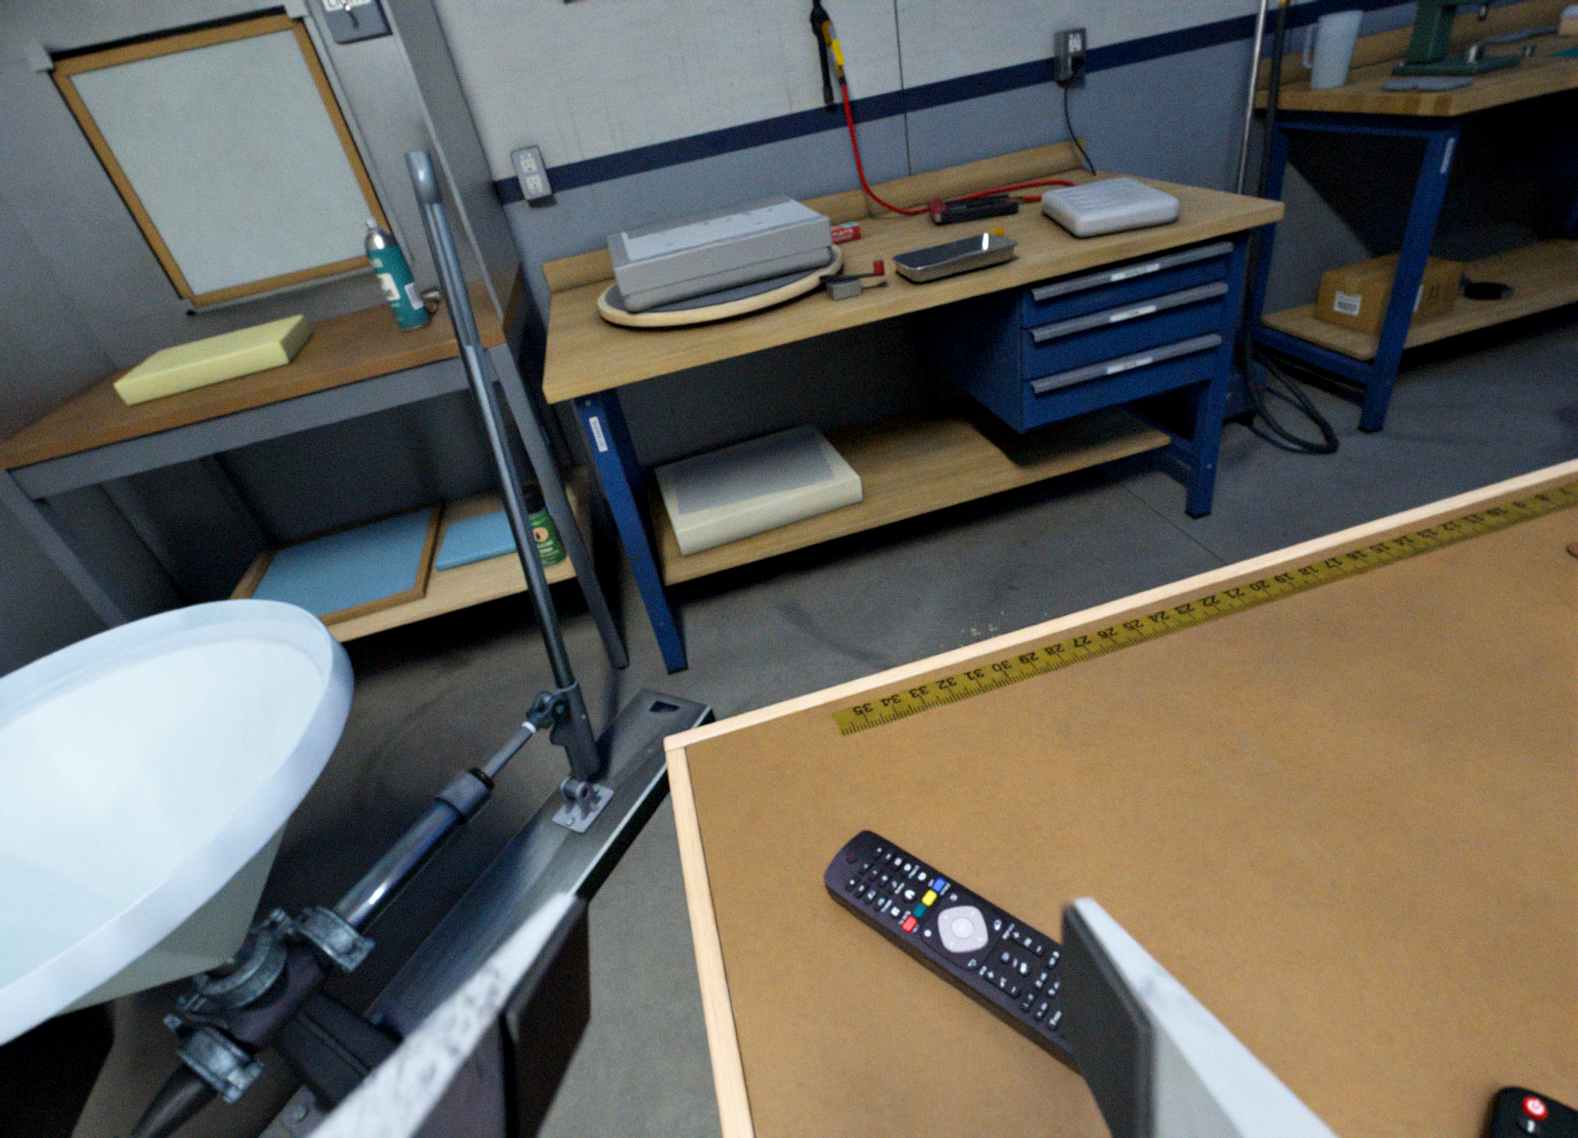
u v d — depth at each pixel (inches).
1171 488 88.65
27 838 36.64
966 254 66.80
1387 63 91.18
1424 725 21.91
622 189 81.74
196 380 61.23
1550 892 17.70
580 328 70.47
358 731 78.27
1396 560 27.63
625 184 81.56
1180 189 74.54
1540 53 80.21
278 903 62.20
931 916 18.96
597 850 58.20
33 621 71.16
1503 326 107.04
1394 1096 15.15
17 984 23.22
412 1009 50.22
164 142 65.24
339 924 42.80
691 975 51.56
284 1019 40.15
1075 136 89.73
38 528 59.24
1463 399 93.38
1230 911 18.65
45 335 65.72
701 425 97.16
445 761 72.52
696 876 22.11
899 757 24.34
